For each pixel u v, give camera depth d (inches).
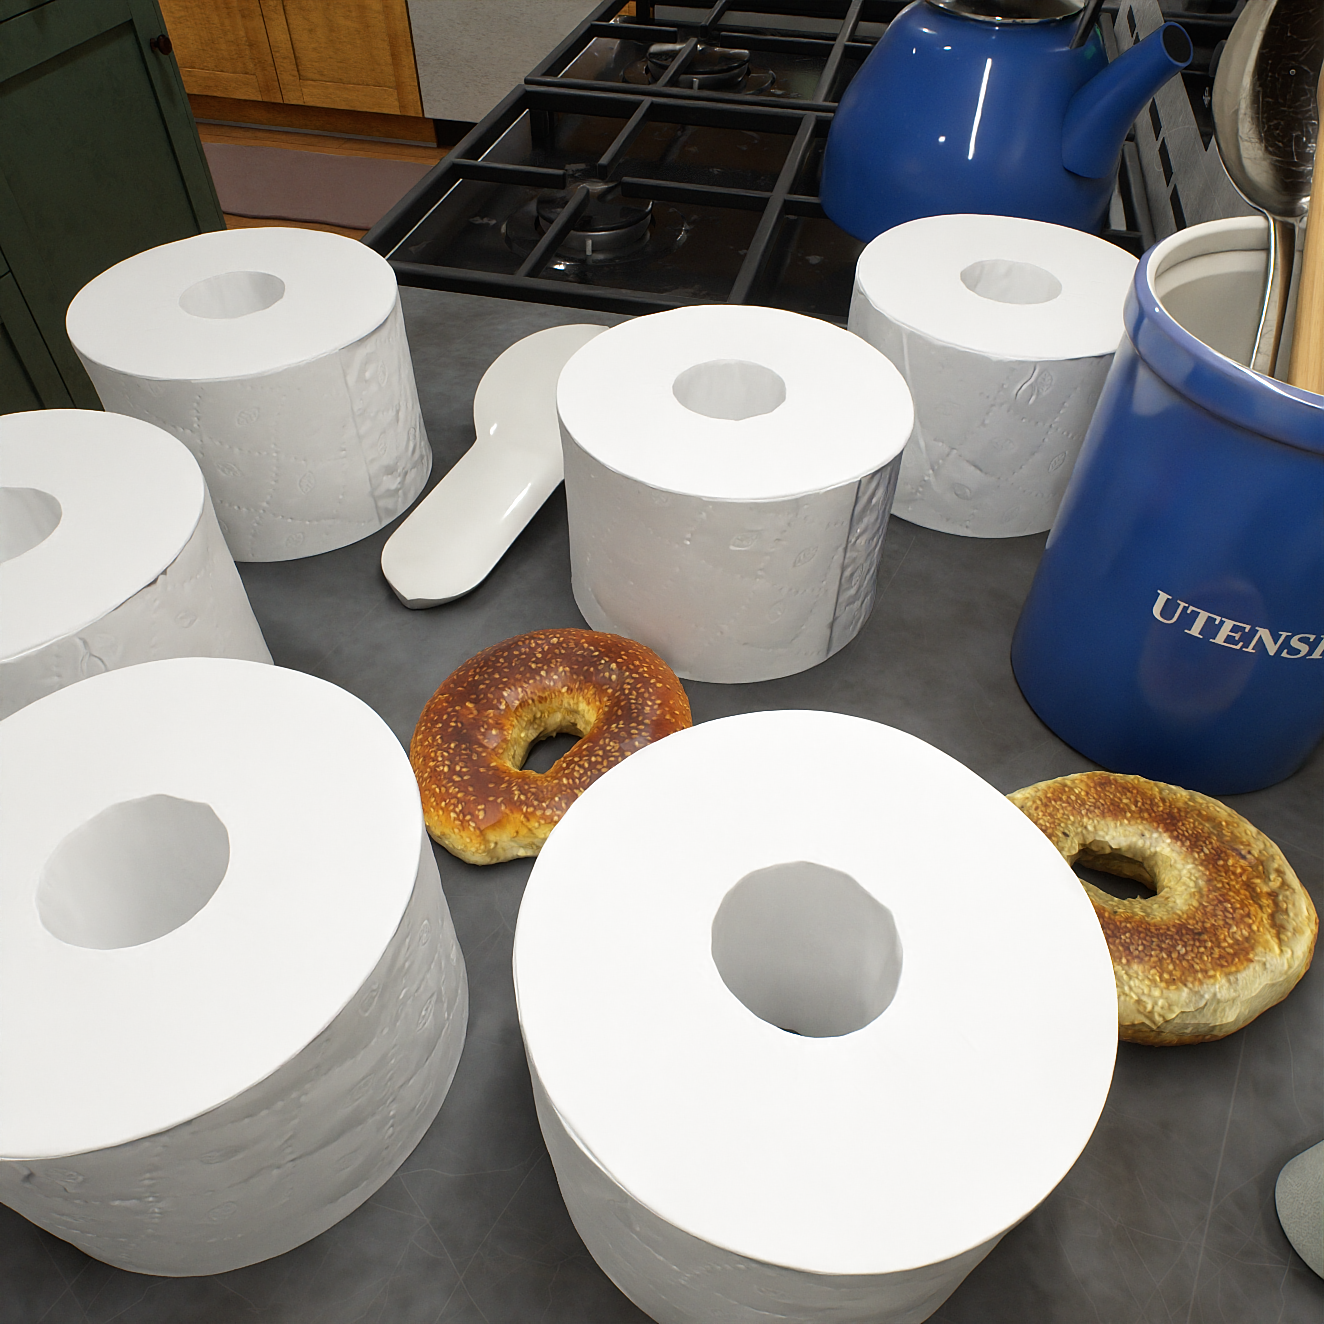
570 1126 8.00
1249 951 11.69
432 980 10.55
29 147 67.80
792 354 15.99
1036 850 9.74
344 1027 8.81
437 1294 10.36
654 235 30.43
